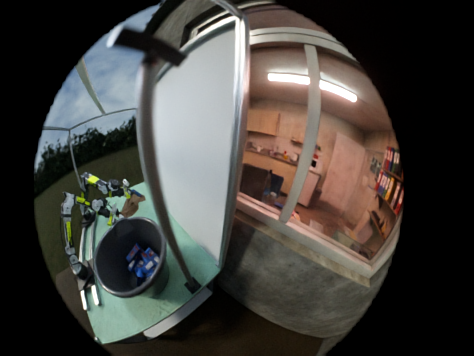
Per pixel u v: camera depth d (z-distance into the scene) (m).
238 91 0.155
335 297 0.137
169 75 0.282
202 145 0.295
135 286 0.313
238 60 0.117
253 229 0.370
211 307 0.750
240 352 0.304
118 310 0.169
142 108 0.082
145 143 0.103
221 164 0.272
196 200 0.422
